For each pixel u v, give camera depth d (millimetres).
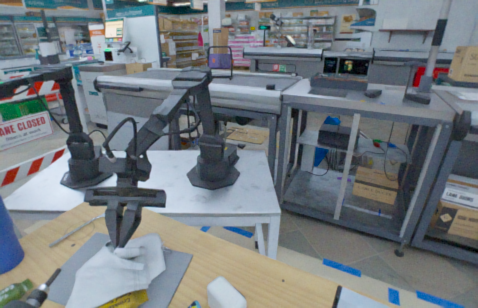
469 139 1011
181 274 454
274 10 12526
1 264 446
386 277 1249
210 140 926
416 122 1129
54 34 6811
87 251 504
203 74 728
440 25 1277
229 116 2126
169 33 6836
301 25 12129
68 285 431
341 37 11534
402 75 3378
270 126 1468
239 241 1512
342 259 1367
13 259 463
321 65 3849
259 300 409
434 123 1095
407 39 4188
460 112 1036
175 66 6532
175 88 697
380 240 1485
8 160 2572
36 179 997
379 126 3335
